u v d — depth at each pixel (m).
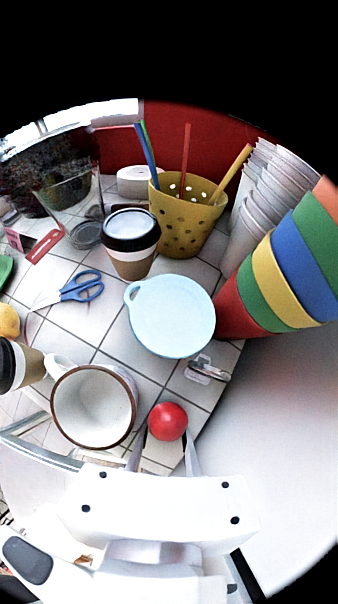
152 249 0.146
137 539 0.051
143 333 0.147
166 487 0.089
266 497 0.082
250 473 0.120
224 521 0.055
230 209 0.225
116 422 0.215
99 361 0.228
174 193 0.154
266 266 0.070
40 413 0.504
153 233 0.123
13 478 0.256
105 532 0.055
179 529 0.056
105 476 0.095
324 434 0.062
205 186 0.122
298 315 0.068
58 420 0.147
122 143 0.113
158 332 0.148
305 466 0.065
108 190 0.231
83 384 0.219
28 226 0.232
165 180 0.126
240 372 0.251
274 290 0.073
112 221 0.124
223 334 0.185
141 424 0.227
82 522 0.057
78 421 0.182
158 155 0.142
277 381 0.154
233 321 0.142
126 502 0.076
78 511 0.064
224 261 0.200
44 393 0.228
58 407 0.154
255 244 0.118
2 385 0.123
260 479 0.103
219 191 0.087
